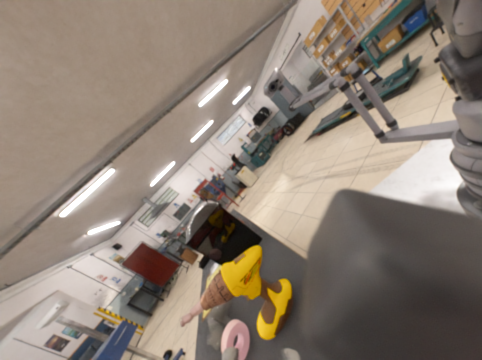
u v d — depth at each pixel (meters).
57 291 2.907
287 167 3.353
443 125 0.285
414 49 2.342
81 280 3.353
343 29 3.344
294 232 1.583
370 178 1.276
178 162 5.219
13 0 0.787
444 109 1.160
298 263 0.345
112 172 2.570
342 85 0.348
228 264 0.265
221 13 2.035
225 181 6.439
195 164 6.054
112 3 1.108
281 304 0.270
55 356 4.021
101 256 4.262
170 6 1.451
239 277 0.240
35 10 0.864
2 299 2.309
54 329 4.042
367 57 3.479
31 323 3.897
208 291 0.239
